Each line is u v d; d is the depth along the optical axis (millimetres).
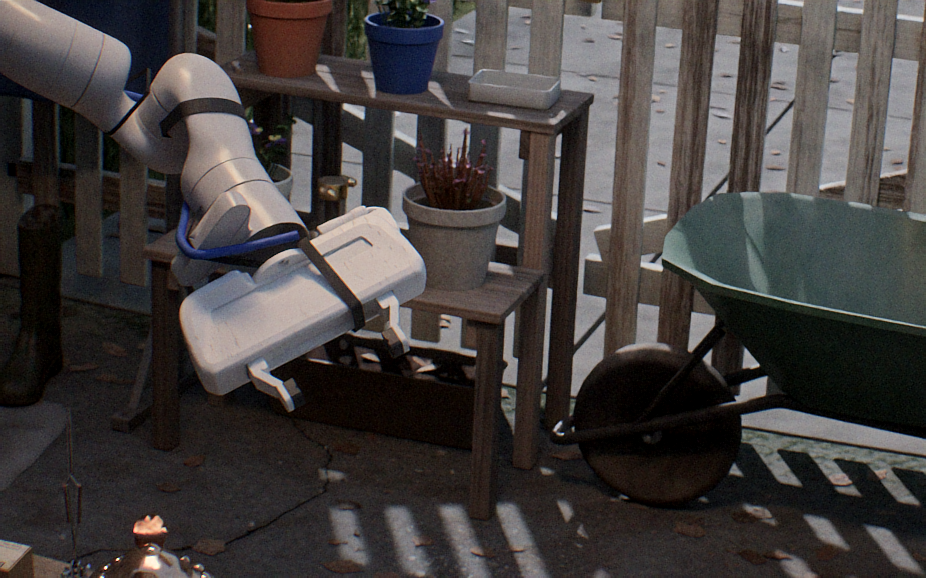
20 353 4420
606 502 4180
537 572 3862
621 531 4058
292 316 1628
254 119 4516
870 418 3823
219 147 1708
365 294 1645
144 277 4905
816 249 4251
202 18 7608
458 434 4357
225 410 4444
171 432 4208
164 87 1735
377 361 4445
